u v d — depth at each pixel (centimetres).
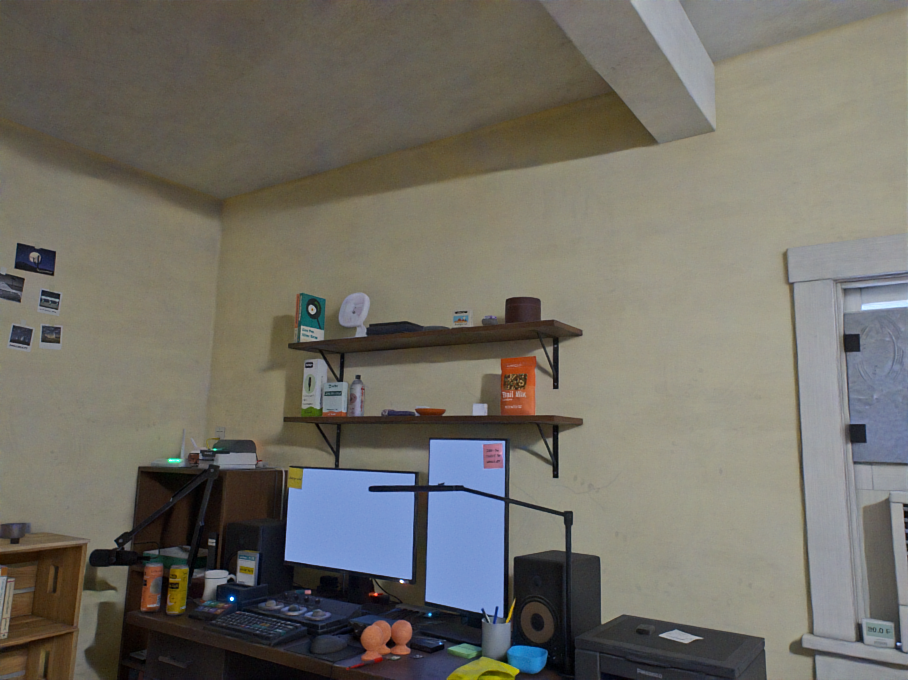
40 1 201.6
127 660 297.3
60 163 293.7
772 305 204.6
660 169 229.6
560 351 240.6
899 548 175.9
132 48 223.3
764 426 201.3
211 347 348.2
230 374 337.5
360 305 279.6
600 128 244.1
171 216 335.1
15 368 274.1
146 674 237.4
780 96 211.8
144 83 244.6
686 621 205.8
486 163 269.5
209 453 287.1
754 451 201.8
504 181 263.6
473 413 234.5
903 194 190.4
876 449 187.8
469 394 259.0
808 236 201.9
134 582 304.5
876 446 187.9
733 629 198.6
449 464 227.1
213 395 342.4
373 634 189.5
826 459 189.8
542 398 242.0
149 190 326.5
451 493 225.0
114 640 299.9
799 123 207.7
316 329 291.5
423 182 286.0
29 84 248.3
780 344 201.9
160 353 325.5
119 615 302.2
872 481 189.4
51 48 225.1
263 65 230.4
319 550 253.9
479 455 219.7
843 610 183.1
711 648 168.1
